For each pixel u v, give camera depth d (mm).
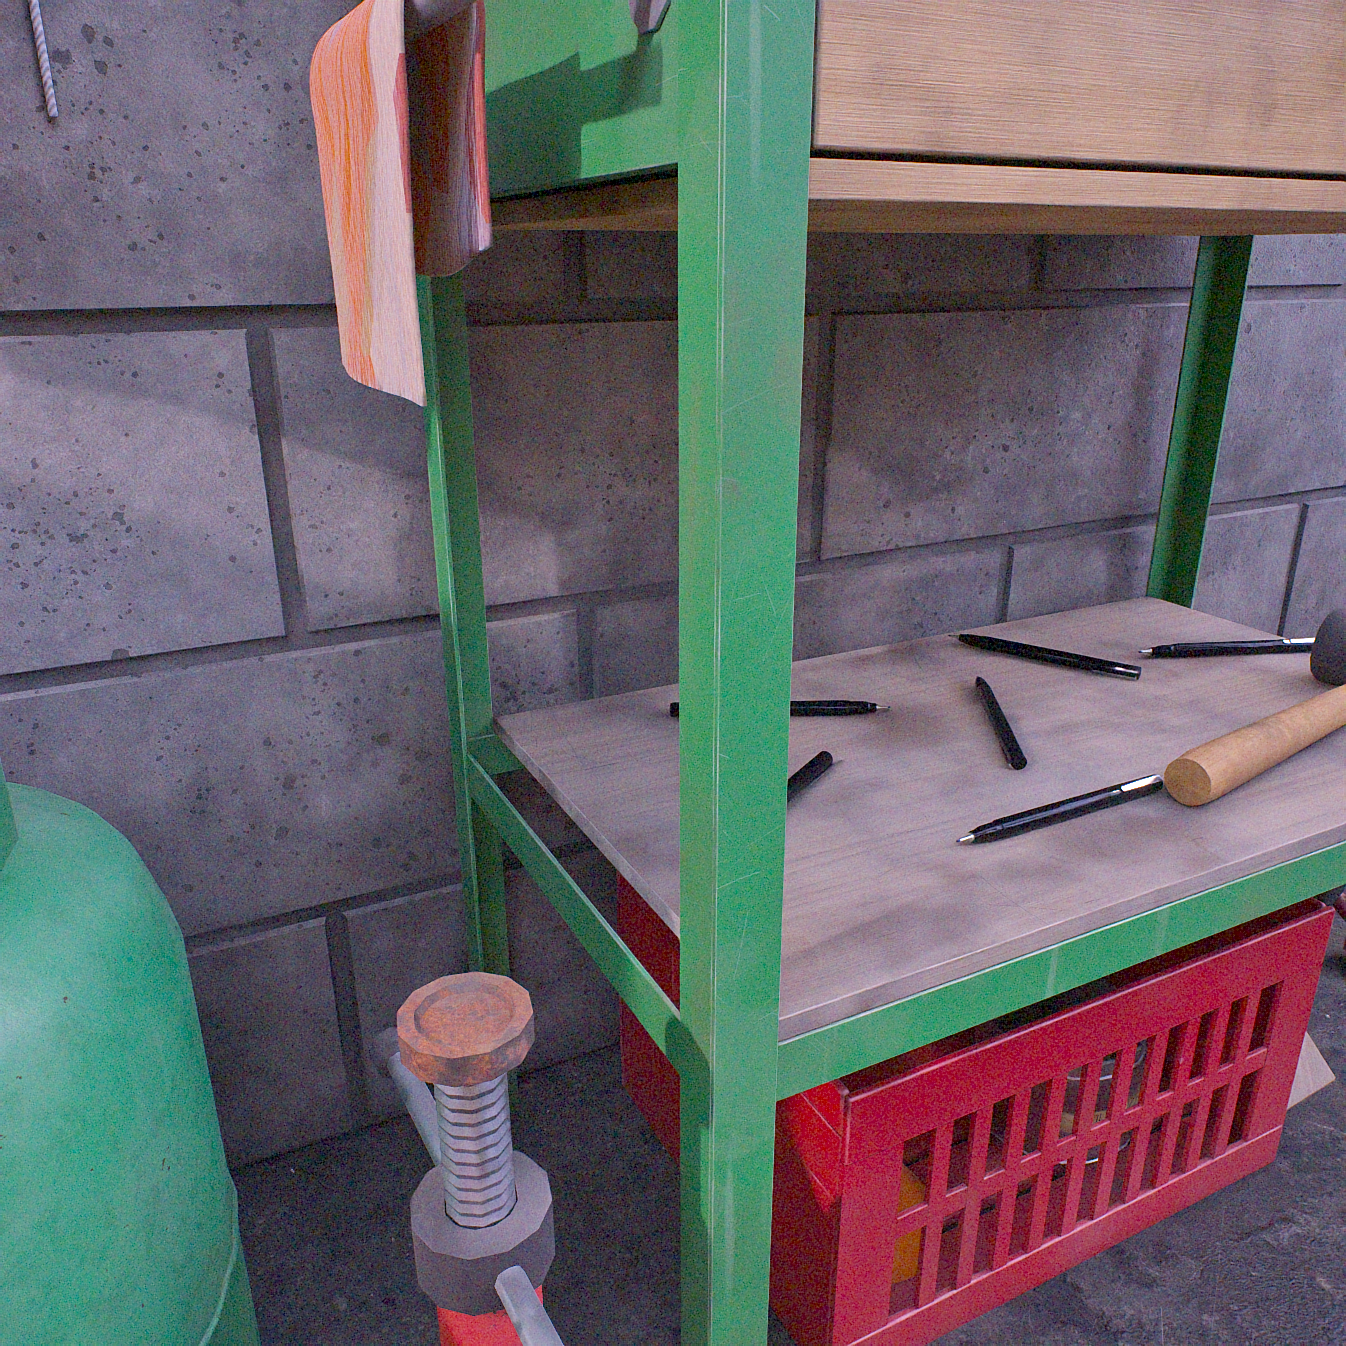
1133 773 666
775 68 320
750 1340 505
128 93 579
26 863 400
